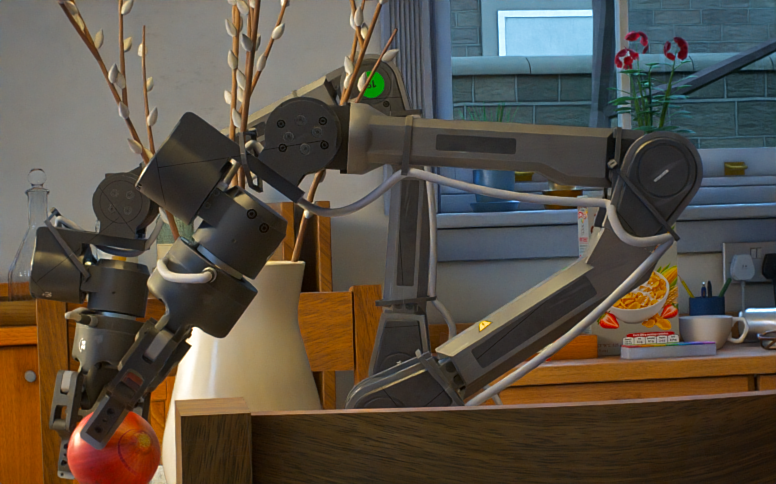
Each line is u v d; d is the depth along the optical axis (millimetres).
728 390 4336
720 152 5091
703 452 1114
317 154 1709
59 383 2203
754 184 5089
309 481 1100
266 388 1874
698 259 4850
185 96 4604
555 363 4291
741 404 1122
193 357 1894
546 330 1726
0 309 4082
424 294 2242
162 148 1714
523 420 1096
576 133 1725
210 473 1088
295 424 1100
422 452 1096
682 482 1111
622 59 5042
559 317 1726
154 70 4589
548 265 4777
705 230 4836
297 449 1100
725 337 4535
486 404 4255
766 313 4599
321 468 1100
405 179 2234
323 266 4074
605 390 4282
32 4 4533
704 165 5083
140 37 4582
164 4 4592
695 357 4333
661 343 4387
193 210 1719
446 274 4728
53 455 2637
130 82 4579
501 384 1698
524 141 1723
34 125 4537
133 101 4580
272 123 1708
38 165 4540
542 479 1097
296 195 1722
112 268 2245
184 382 1896
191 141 1719
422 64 4693
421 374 1706
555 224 4779
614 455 1102
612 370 4266
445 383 1703
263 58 2011
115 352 2229
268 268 1881
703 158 5083
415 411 1096
